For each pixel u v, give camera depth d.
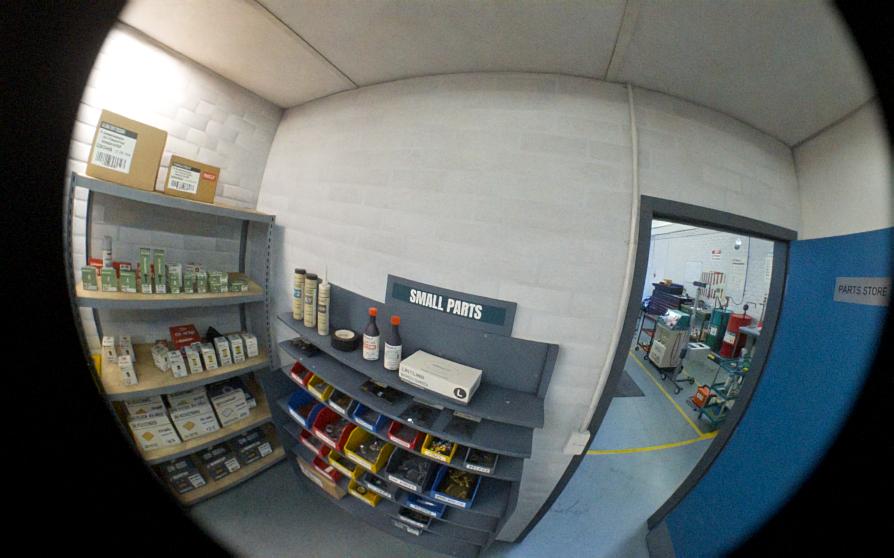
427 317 0.780
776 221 0.486
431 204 0.832
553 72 0.778
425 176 0.851
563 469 0.584
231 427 0.463
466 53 0.750
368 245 0.876
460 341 0.743
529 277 0.729
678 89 0.618
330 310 0.883
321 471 0.558
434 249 0.810
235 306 0.968
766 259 2.399
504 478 0.480
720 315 3.152
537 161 0.766
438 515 0.425
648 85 0.674
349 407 0.652
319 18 0.510
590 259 0.692
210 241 0.807
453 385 0.581
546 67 0.759
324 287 0.781
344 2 0.465
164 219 0.474
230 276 0.894
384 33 0.643
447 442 0.619
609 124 0.722
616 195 0.694
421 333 0.777
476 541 0.370
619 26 0.469
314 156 1.027
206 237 0.778
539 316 0.706
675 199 0.642
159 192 0.358
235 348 0.701
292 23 0.494
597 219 0.701
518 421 0.510
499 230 0.768
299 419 0.604
